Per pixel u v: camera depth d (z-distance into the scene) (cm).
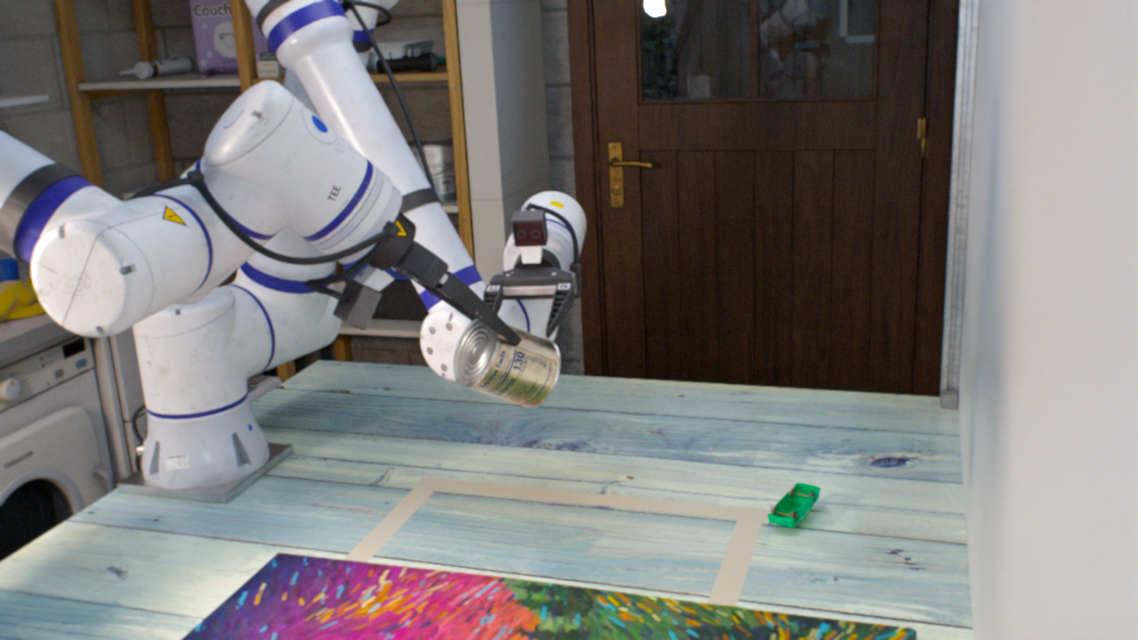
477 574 146.6
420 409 206.6
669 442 186.0
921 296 304.0
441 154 298.9
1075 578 53.1
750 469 174.1
